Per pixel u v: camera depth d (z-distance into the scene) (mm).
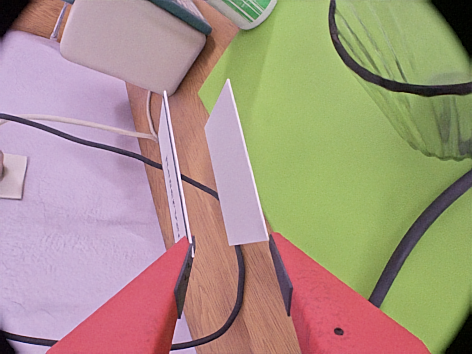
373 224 142
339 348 51
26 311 187
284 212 191
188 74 340
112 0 218
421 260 120
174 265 90
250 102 234
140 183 387
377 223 141
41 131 327
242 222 135
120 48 262
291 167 191
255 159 220
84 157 349
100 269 259
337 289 73
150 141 406
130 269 282
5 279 191
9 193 239
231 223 151
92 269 253
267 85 220
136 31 253
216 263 248
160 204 353
